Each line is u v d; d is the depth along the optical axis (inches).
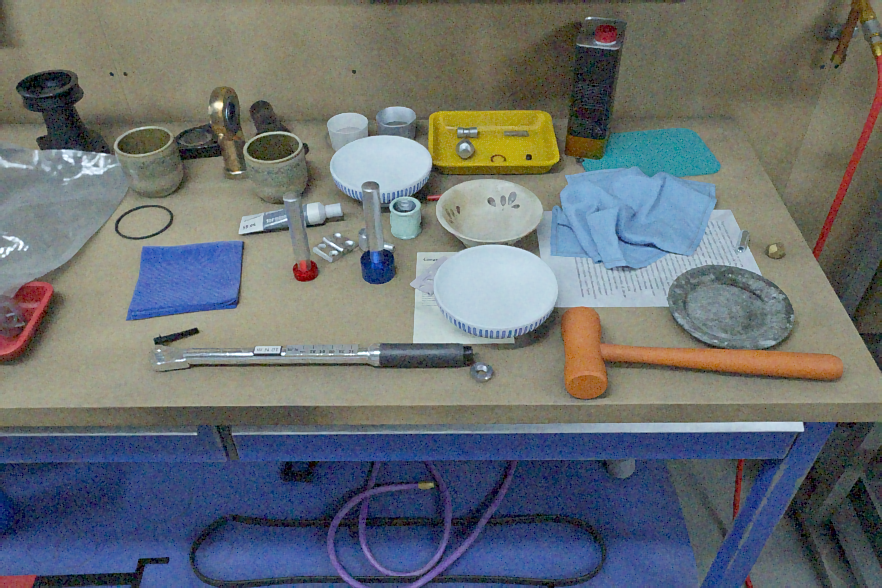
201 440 36.91
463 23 47.17
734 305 37.09
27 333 34.97
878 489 65.18
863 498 61.82
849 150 53.58
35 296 37.84
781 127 52.29
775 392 33.32
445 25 47.27
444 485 60.69
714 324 36.13
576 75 44.05
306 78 49.79
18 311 36.63
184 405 33.18
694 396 33.21
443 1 46.21
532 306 36.50
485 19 46.99
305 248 38.09
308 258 38.62
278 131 44.30
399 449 37.41
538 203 40.66
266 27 47.38
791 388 33.48
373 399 33.30
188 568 56.53
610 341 35.77
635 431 34.85
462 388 33.71
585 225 41.30
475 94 50.58
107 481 62.31
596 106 44.97
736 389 33.48
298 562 56.78
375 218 36.64
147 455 37.80
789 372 33.19
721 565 47.10
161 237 42.19
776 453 37.59
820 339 35.71
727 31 47.51
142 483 62.13
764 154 53.82
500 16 46.86
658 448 37.31
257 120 48.03
